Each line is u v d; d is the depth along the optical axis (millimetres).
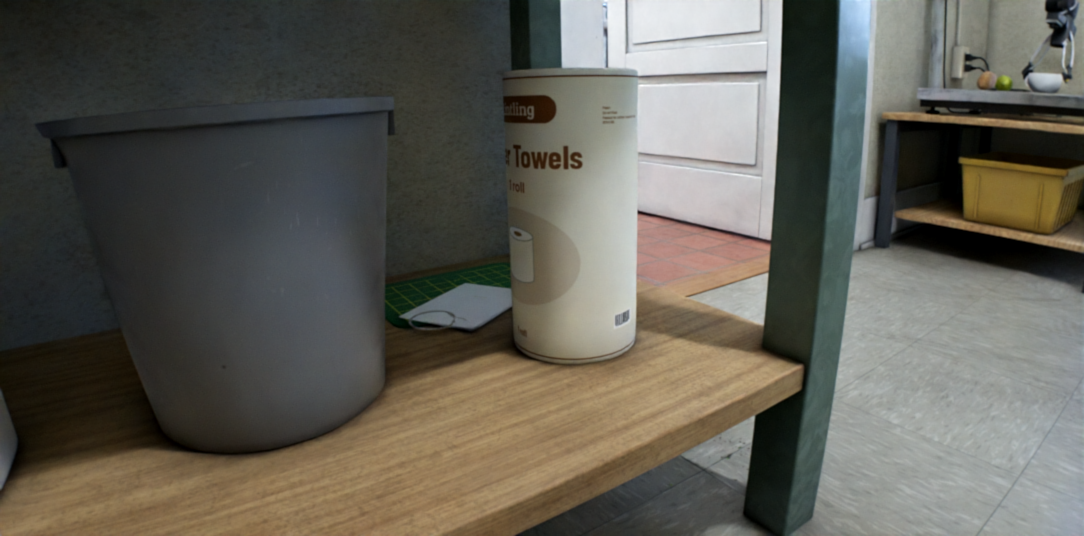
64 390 496
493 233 1015
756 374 533
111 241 355
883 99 1712
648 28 2143
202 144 336
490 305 716
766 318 580
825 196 503
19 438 409
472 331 644
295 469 400
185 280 360
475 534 357
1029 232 1453
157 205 340
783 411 579
